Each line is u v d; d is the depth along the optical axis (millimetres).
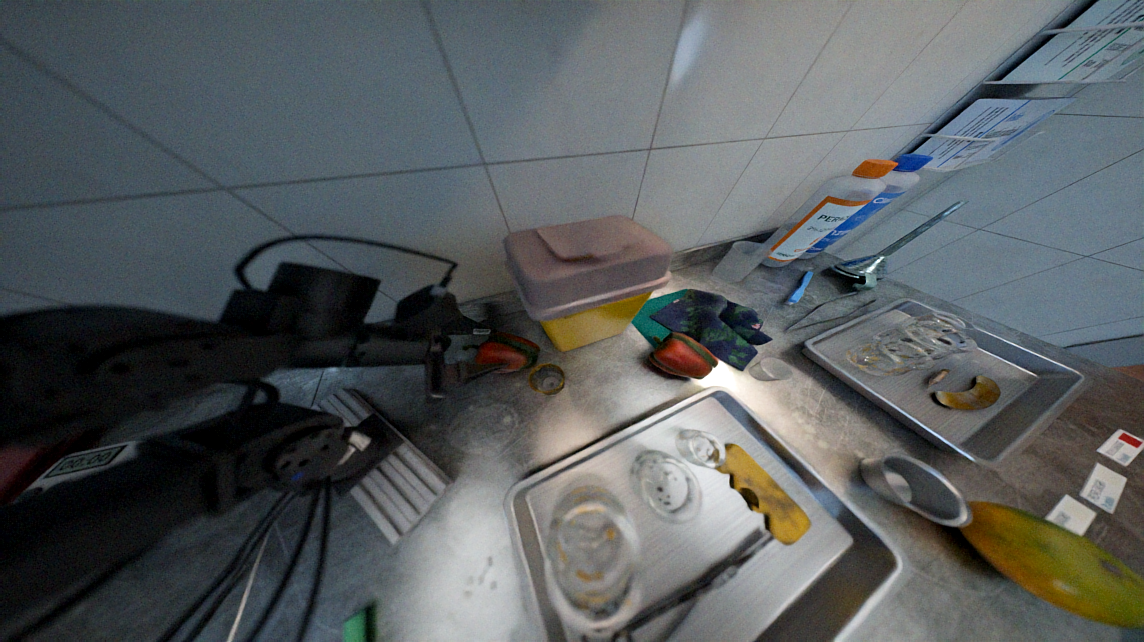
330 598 193
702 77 217
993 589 194
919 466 235
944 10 246
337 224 212
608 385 328
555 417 297
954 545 213
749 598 191
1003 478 249
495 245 299
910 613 186
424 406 308
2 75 108
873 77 287
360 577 201
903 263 829
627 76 196
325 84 143
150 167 146
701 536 217
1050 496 238
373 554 211
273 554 211
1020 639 177
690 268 537
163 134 138
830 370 336
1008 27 296
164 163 147
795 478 248
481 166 214
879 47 256
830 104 299
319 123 156
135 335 103
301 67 135
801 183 435
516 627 182
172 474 120
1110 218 527
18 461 252
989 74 361
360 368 350
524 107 188
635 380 334
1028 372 338
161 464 132
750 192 401
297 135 157
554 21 155
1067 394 288
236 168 160
